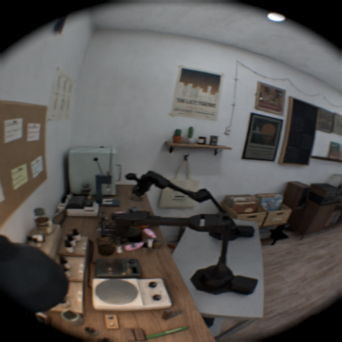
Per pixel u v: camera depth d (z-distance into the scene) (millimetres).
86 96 1442
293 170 2255
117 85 1465
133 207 1250
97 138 1614
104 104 1510
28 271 126
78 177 1383
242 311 551
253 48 1444
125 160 1748
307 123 1998
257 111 1834
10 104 474
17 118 556
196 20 1005
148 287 586
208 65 1542
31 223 747
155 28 1214
